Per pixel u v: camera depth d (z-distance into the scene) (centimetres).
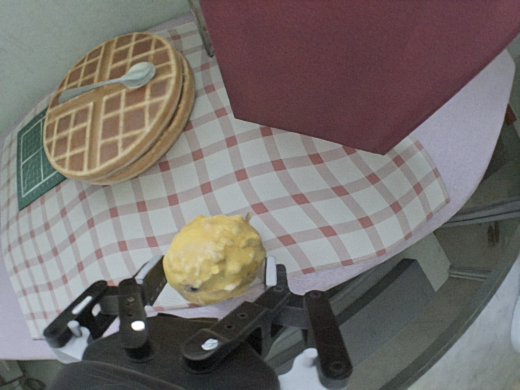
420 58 9.2
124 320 9.0
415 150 22.1
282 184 22.0
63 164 19.3
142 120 19.6
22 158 24.2
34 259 21.9
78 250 21.9
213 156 22.8
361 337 75.1
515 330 23.6
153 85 20.2
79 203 22.8
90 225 22.3
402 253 89.3
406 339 95.1
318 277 20.6
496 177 106.4
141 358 7.5
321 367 7.3
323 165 22.1
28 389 92.0
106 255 21.6
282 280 14.3
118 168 19.6
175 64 20.3
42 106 25.9
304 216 21.5
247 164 22.5
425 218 20.8
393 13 7.4
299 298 12.4
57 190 23.2
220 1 9.4
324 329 9.3
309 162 22.3
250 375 7.3
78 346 8.0
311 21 9.6
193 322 10.2
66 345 7.9
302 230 21.3
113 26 27.4
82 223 22.4
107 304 12.1
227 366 7.7
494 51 6.3
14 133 25.6
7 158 24.9
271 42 11.8
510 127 111.6
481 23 5.4
